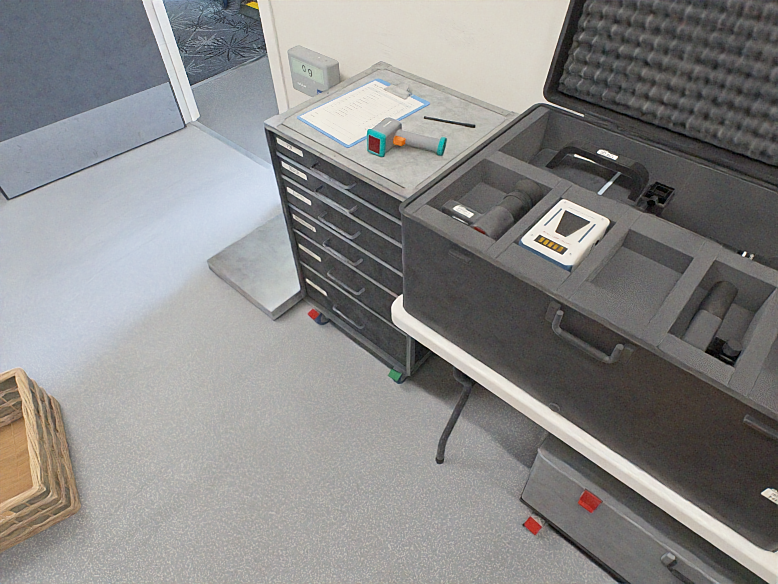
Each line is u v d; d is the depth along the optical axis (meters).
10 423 1.803
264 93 3.399
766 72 0.934
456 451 1.718
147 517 1.593
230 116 3.208
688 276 0.826
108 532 1.565
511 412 1.810
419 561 1.496
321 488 1.643
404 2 1.541
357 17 1.702
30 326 2.110
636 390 0.800
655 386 0.767
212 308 2.157
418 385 1.890
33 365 1.981
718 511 0.837
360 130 1.397
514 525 1.557
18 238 2.476
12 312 2.163
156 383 1.917
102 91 2.688
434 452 1.717
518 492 1.623
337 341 2.031
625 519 1.137
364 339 1.858
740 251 0.993
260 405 1.847
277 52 2.085
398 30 1.617
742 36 0.943
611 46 1.077
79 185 2.754
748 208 1.013
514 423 1.782
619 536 1.207
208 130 3.100
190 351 2.011
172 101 2.969
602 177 1.110
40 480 1.442
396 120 1.317
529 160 1.242
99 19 2.502
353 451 1.724
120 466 1.704
